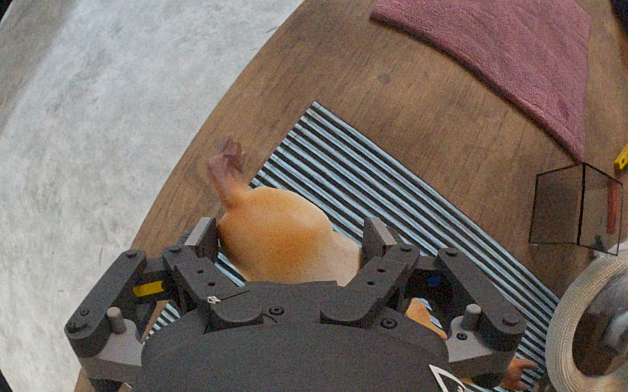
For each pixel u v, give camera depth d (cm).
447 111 30.2
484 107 30.8
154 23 114.9
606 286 23.1
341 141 28.4
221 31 117.4
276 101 28.5
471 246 28.7
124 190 107.2
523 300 28.8
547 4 34.1
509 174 30.3
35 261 98.3
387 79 29.9
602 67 34.8
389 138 29.2
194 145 27.3
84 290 100.8
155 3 115.8
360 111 29.2
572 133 31.5
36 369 90.9
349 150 28.4
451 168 29.6
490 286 10.3
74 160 105.5
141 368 6.9
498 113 30.9
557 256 30.1
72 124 106.6
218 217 27.0
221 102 28.0
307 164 27.9
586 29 34.7
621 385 19.4
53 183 103.2
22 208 99.5
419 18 30.6
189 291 9.2
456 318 9.8
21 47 105.3
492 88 31.2
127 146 108.9
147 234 26.1
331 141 28.3
